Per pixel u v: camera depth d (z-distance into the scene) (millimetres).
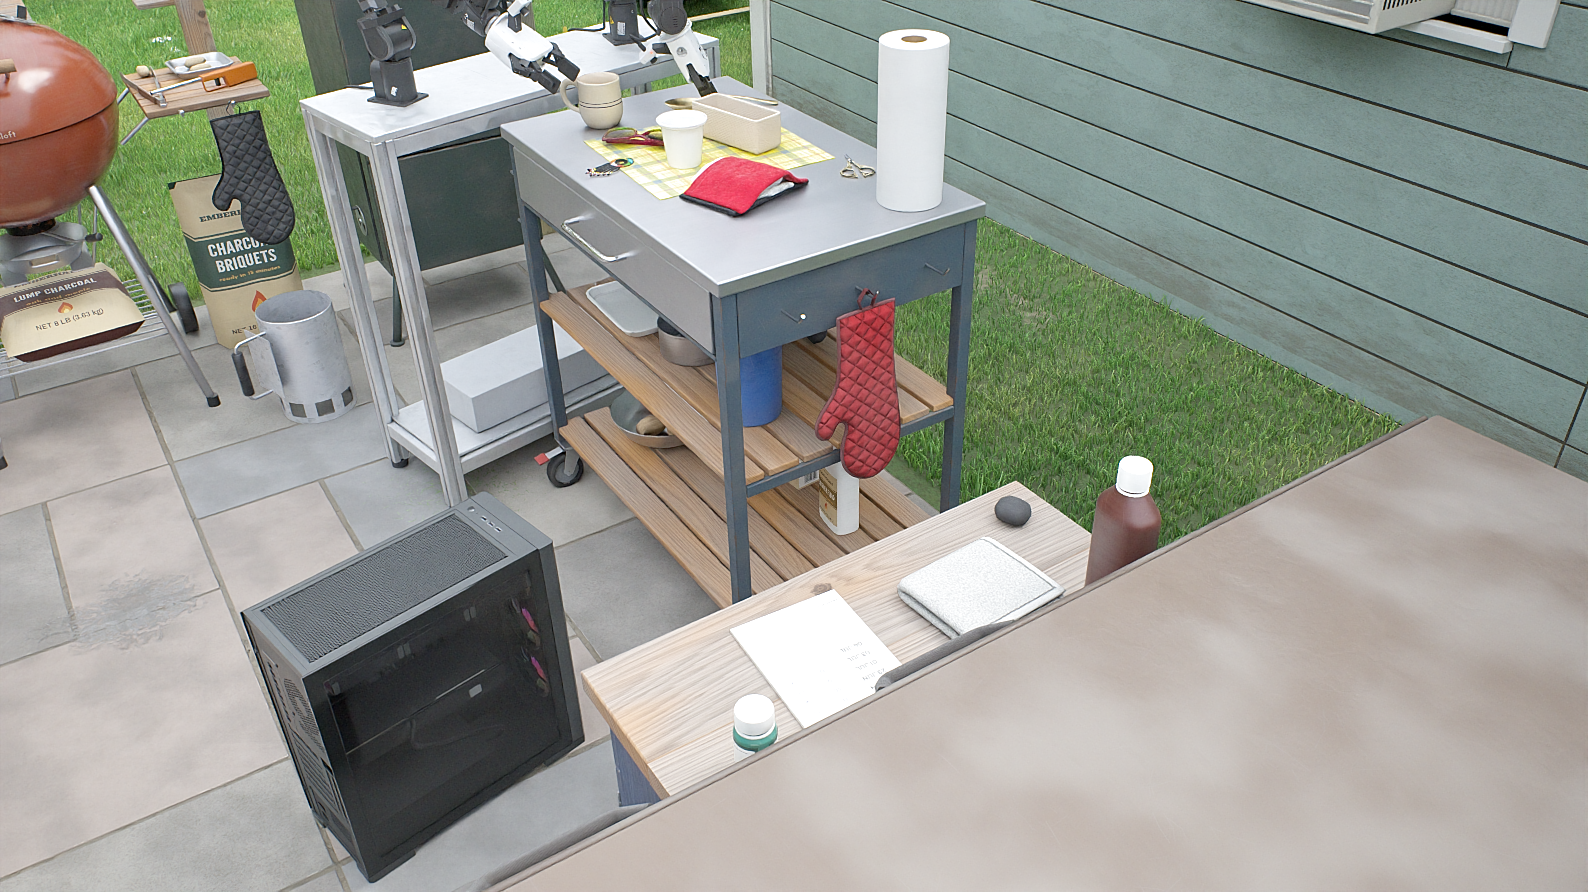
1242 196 3371
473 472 3087
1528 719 1060
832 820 995
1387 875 932
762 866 959
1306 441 3119
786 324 2060
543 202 2500
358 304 2842
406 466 3116
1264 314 3437
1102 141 3742
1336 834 966
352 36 3182
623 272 2258
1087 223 3910
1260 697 1093
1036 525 1599
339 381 3284
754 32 5192
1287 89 3145
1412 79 2859
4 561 2829
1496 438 2971
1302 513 1320
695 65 2501
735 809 1008
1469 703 1078
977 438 3165
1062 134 3876
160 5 4578
